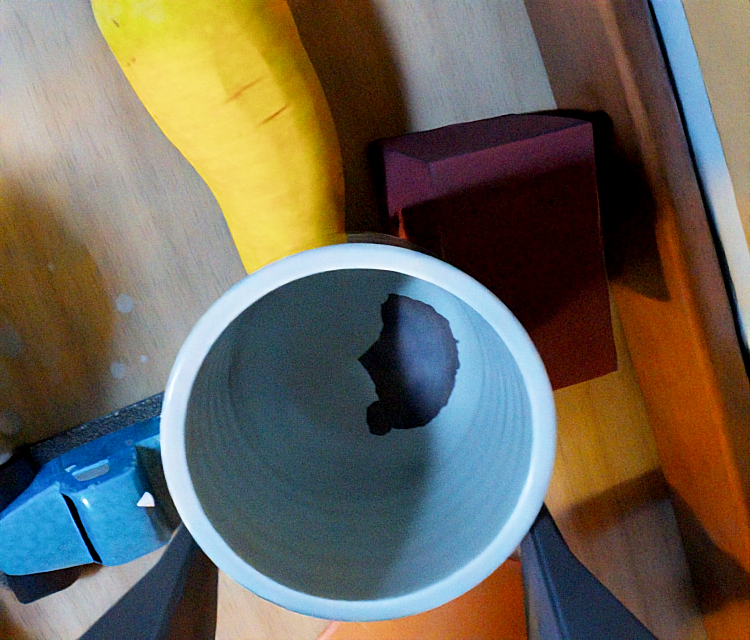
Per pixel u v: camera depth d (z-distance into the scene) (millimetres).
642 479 387
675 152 327
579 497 379
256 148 297
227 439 248
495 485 224
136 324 329
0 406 316
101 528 295
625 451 384
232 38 288
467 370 279
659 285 343
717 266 334
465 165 307
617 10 320
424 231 316
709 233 333
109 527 295
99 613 325
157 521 302
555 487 375
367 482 271
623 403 383
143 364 330
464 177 307
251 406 277
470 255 309
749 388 340
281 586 203
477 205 309
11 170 317
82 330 324
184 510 204
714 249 334
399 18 354
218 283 337
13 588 307
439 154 314
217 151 299
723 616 376
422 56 357
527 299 314
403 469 274
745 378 339
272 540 222
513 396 228
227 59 288
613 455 383
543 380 207
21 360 318
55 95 321
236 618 339
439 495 248
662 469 388
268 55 293
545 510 216
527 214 314
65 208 322
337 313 290
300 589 204
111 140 327
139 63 290
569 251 318
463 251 308
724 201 328
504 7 366
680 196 328
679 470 372
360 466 278
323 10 346
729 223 329
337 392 288
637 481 386
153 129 330
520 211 313
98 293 326
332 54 348
